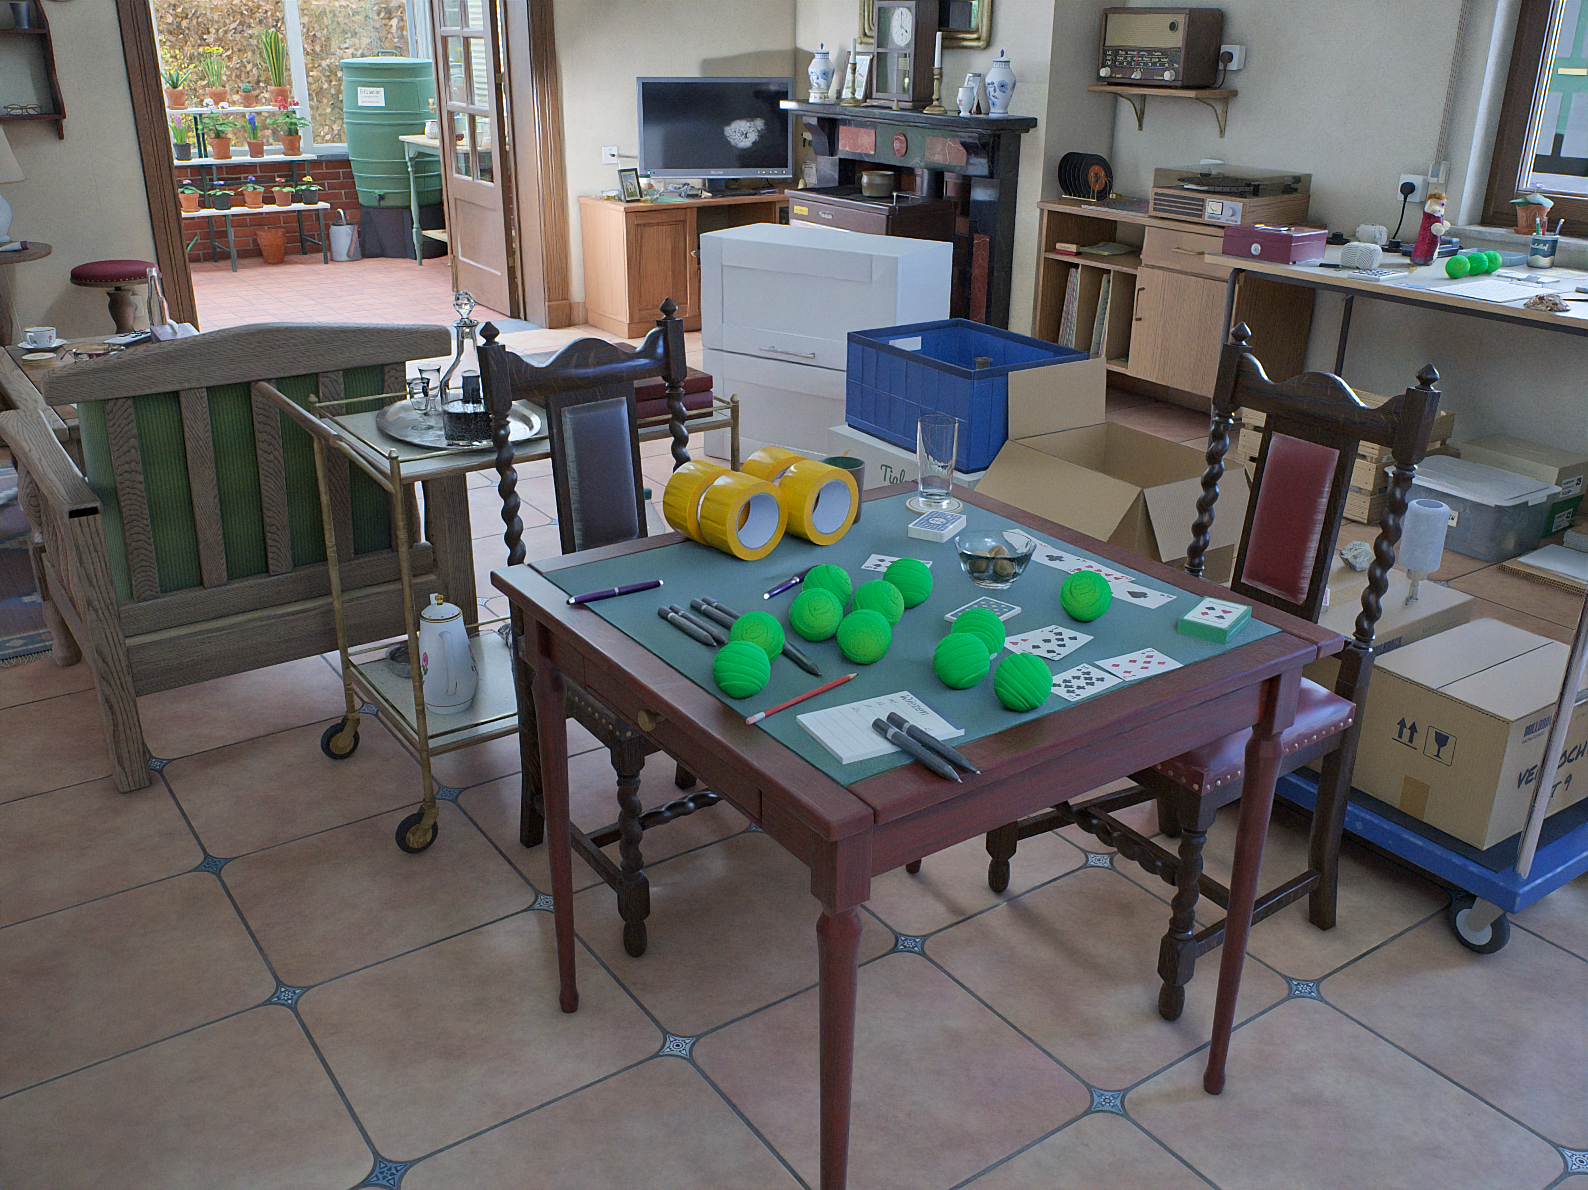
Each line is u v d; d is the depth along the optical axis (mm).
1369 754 2491
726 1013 2204
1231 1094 2049
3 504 4402
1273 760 1825
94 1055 2102
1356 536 4266
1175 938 2142
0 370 4090
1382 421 2138
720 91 6731
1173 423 5433
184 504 2767
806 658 1657
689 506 1987
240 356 2663
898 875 2562
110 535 2755
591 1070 2083
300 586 2962
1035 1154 1938
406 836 2580
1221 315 4878
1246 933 1939
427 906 2459
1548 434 4484
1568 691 2135
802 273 4506
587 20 6570
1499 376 4575
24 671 3312
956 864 2597
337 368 2783
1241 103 5151
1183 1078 2079
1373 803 2484
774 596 1862
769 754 1468
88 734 3028
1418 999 2252
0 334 5345
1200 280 4919
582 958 2329
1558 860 2326
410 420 2680
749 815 1571
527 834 2613
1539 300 3678
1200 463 3015
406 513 3033
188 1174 1890
